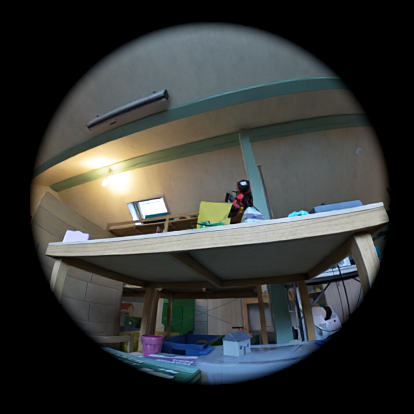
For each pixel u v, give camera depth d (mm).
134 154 2392
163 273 882
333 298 2629
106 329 954
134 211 3179
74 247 520
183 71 1262
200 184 2650
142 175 2728
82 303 862
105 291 1088
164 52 1128
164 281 1126
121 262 707
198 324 3004
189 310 2813
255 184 1513
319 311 1675
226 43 1083
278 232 373
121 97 1413
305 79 1238
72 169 2463
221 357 952
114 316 1091
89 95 1353
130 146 2114
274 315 903
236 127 2036
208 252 567
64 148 1843
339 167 2231
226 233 406
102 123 1519
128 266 767
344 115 1840
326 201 2466
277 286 993
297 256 629
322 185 2378
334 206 402
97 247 491
